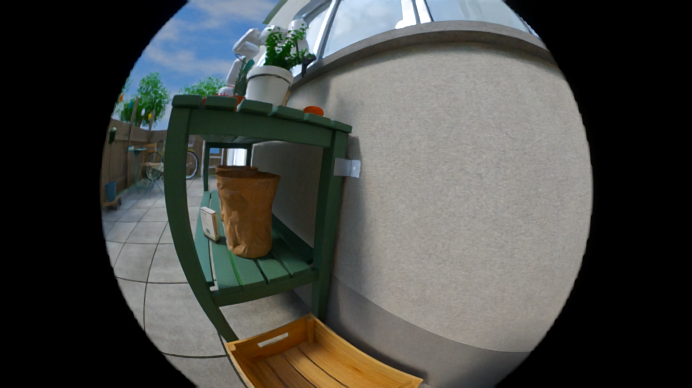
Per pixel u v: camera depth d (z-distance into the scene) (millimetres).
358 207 386
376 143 345
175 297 280
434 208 261
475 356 118
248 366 185
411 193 293
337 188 389
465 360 132
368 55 335
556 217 77
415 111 275
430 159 264
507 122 149
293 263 393
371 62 334
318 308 437
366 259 371
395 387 169
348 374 260
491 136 177
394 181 319
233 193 305
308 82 543
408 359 249
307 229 545
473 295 187
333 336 320
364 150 368
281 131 272
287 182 642
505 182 166
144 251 326
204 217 360
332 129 351
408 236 297
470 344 148
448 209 243
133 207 545
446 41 186
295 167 592
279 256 410
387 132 324
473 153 206
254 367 200
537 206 116
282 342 311
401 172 307
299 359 300
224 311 396
